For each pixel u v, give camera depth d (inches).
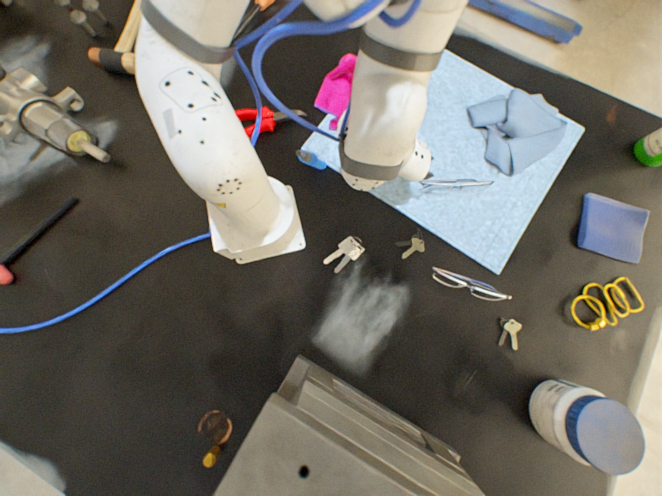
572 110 22.97
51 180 21.13
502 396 18.20
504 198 21.05
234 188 11.11
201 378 18.24
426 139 22.06
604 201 21.04
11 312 19.01
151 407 17.83
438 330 19.06
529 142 21.06
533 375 18.50
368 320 19.15
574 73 66.37
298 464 8.87
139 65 10.43
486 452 17.49
